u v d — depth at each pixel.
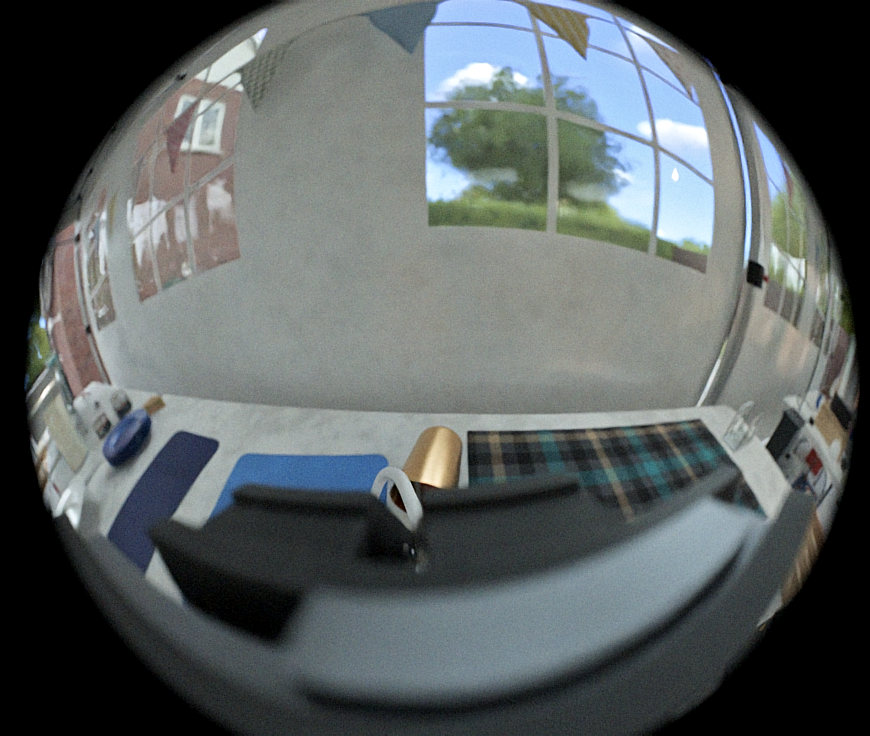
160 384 0.779
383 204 0.440
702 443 0.328
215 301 0.570
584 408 0.711
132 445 0.260
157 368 0.728
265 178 0.382
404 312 0.574
